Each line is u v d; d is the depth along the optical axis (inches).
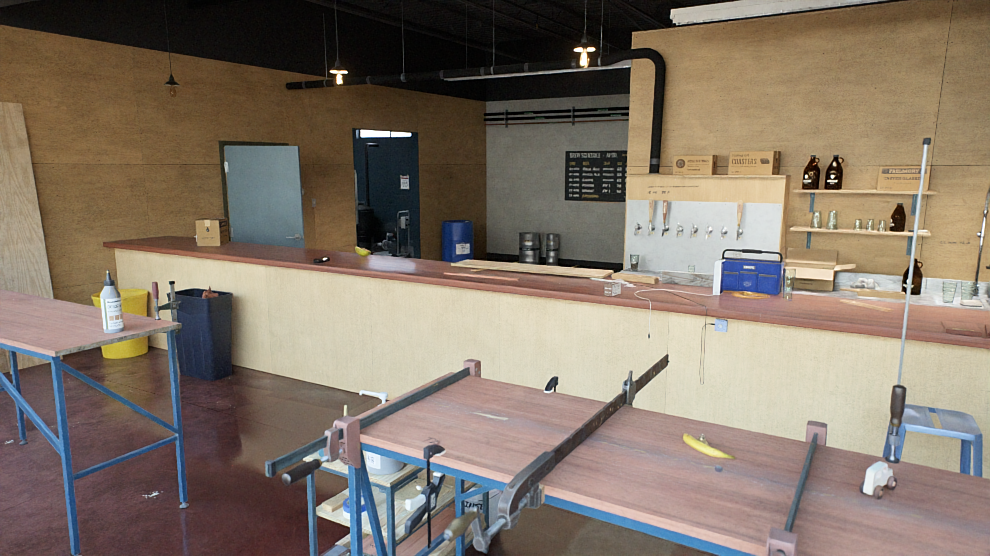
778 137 226.75
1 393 223.04
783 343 149.78
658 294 168.13
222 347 234.97
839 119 216.95
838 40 213.97
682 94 240.65
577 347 176.34
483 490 106.83
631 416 89.71
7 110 243.34
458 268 209.11
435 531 123.29
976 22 196.38
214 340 231.57
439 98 464.75
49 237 259.14
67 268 265.57
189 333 234.09
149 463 170.73
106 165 274.72
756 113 229.12
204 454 175.58
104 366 251.17
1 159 241.99
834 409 146.55
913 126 207.36
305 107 361.52
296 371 234.58
